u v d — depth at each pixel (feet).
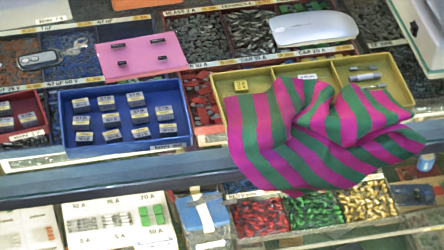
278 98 3.519
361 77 3.684
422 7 3.627
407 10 3.726
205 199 3.698
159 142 3.454
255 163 3.446
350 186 3.639
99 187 3.426
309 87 3.626
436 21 3.515
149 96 3.684
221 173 3.464
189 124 3.477
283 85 3.539
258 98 3.619
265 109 3.563
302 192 3.718
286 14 3.910
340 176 3.565
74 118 3.541
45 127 3.530
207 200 3.709
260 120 3.519
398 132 3.459
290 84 3.559
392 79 3.708
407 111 3.465
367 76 3.686
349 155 3.476
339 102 3.521
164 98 3.674
